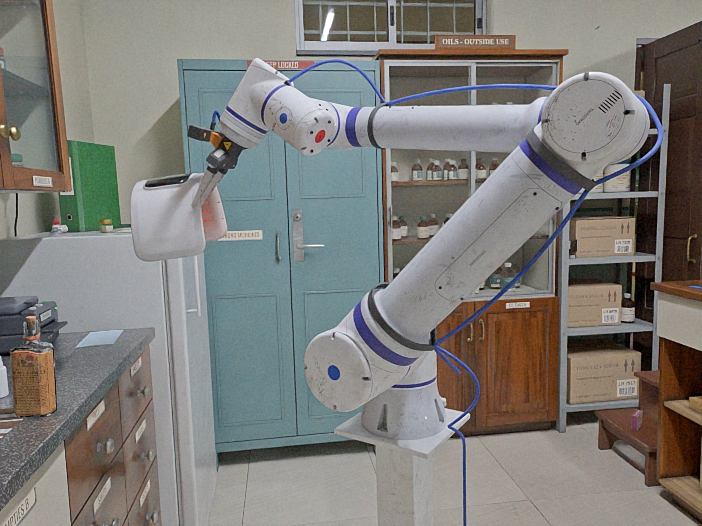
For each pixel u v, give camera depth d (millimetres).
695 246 2792
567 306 2825
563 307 2822
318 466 2615
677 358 2203
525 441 2817
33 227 2040
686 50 2811
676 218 2912
